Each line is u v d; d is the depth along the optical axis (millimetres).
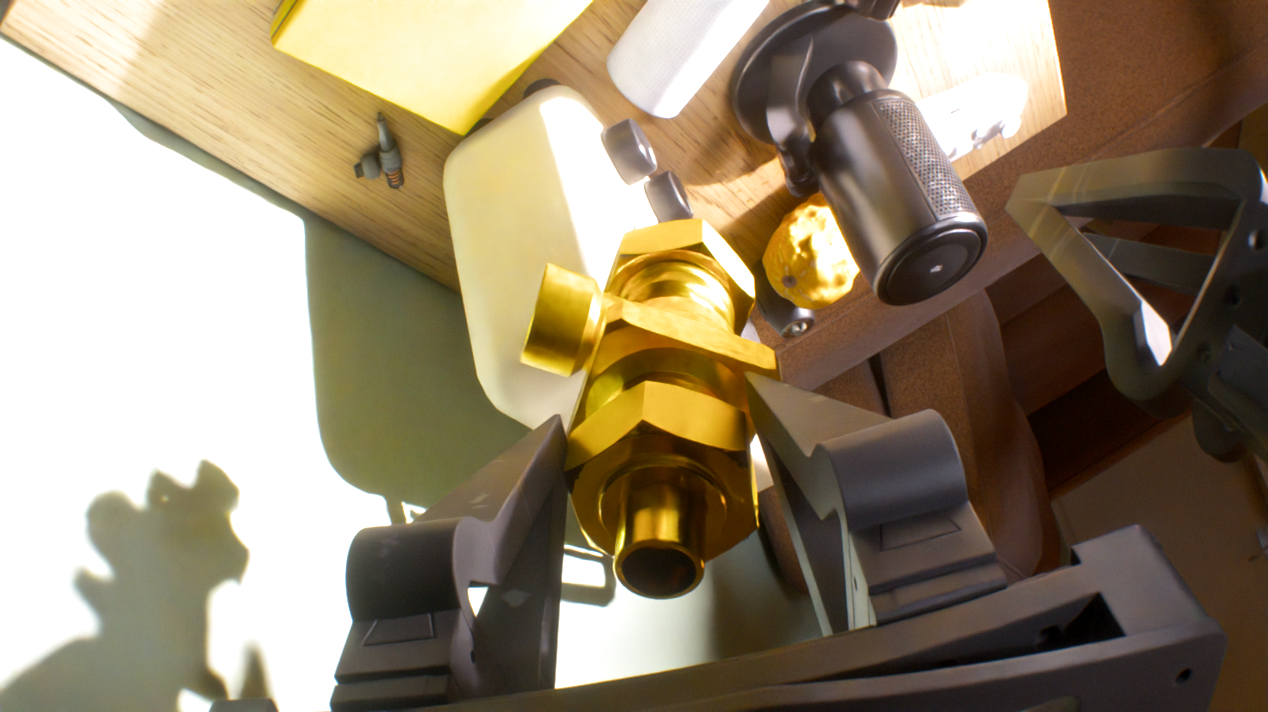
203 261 358
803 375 746
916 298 413
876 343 738
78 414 262
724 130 488
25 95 287
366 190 443
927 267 389
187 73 341
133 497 270
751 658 103
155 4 305
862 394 789
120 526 259
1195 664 81
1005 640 96
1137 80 590
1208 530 2811
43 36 290
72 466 251
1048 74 519
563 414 368
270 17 335
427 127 421
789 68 417
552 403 357
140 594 254
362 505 383
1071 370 1552
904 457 118
